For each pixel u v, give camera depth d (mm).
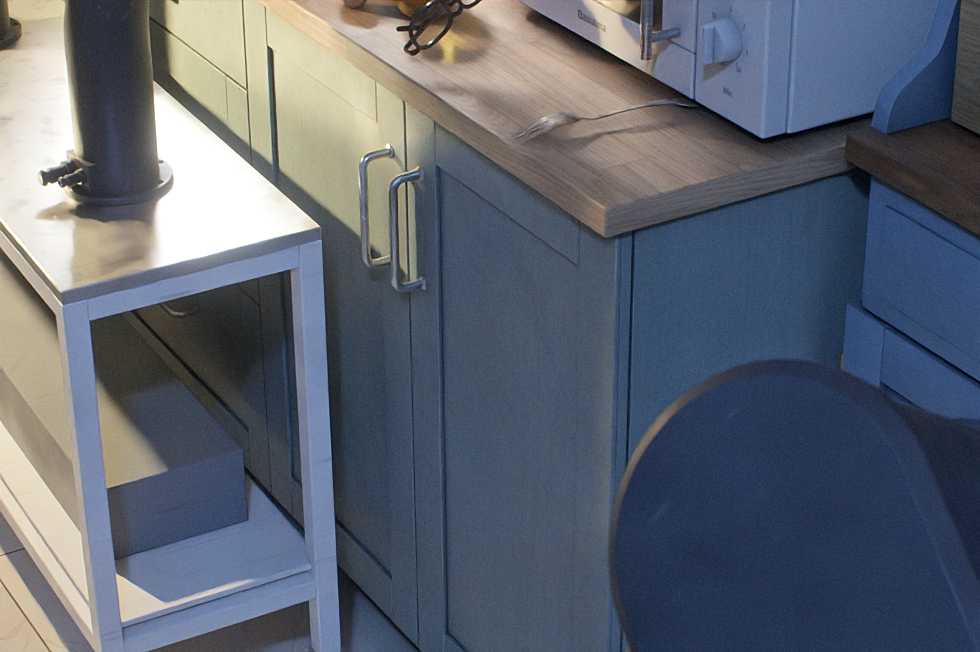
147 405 2753
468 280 2332
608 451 2152
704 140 2135
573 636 2316
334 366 2699
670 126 2164
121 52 2406
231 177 2536
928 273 2037
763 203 2116
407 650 2849
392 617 2728
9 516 2766
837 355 2258
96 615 2493
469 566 2509
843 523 554
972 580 537
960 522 548
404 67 2301
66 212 2460
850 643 548
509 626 2458
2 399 2876
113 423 2716
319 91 2537
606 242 2056
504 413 2337
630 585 586
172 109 2711
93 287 2311
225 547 2661
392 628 2891
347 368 2666
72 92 2444
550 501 2297
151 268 2338
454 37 2375
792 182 2111
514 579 2417
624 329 2091
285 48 2575
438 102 2232
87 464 2399
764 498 568
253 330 2886
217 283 2387
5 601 2942
